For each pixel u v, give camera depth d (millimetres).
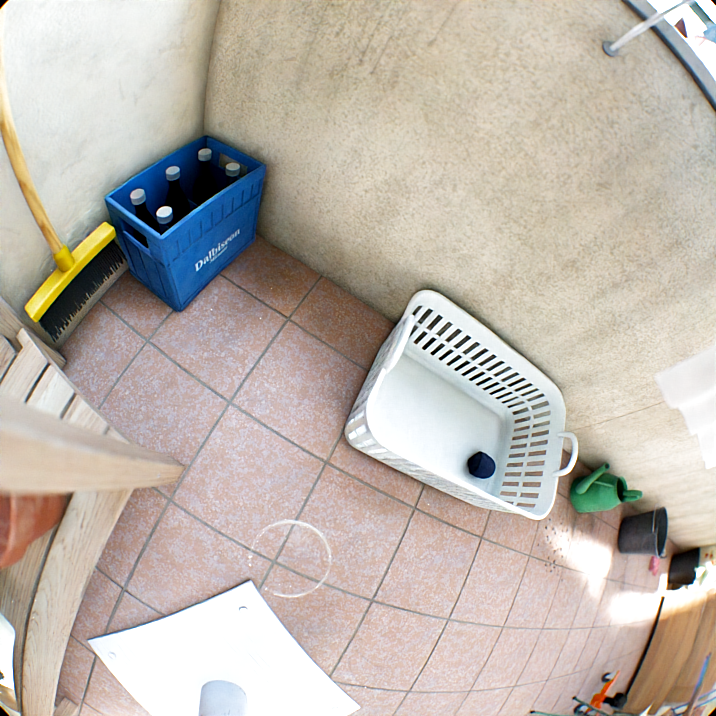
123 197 438
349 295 830
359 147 476
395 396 763
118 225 449
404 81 343
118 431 358
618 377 582
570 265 463
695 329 361
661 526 818
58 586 194
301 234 723
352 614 526
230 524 523
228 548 502
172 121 437
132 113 328
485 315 669
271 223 732
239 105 466
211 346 642
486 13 198
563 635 652
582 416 761
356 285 791
